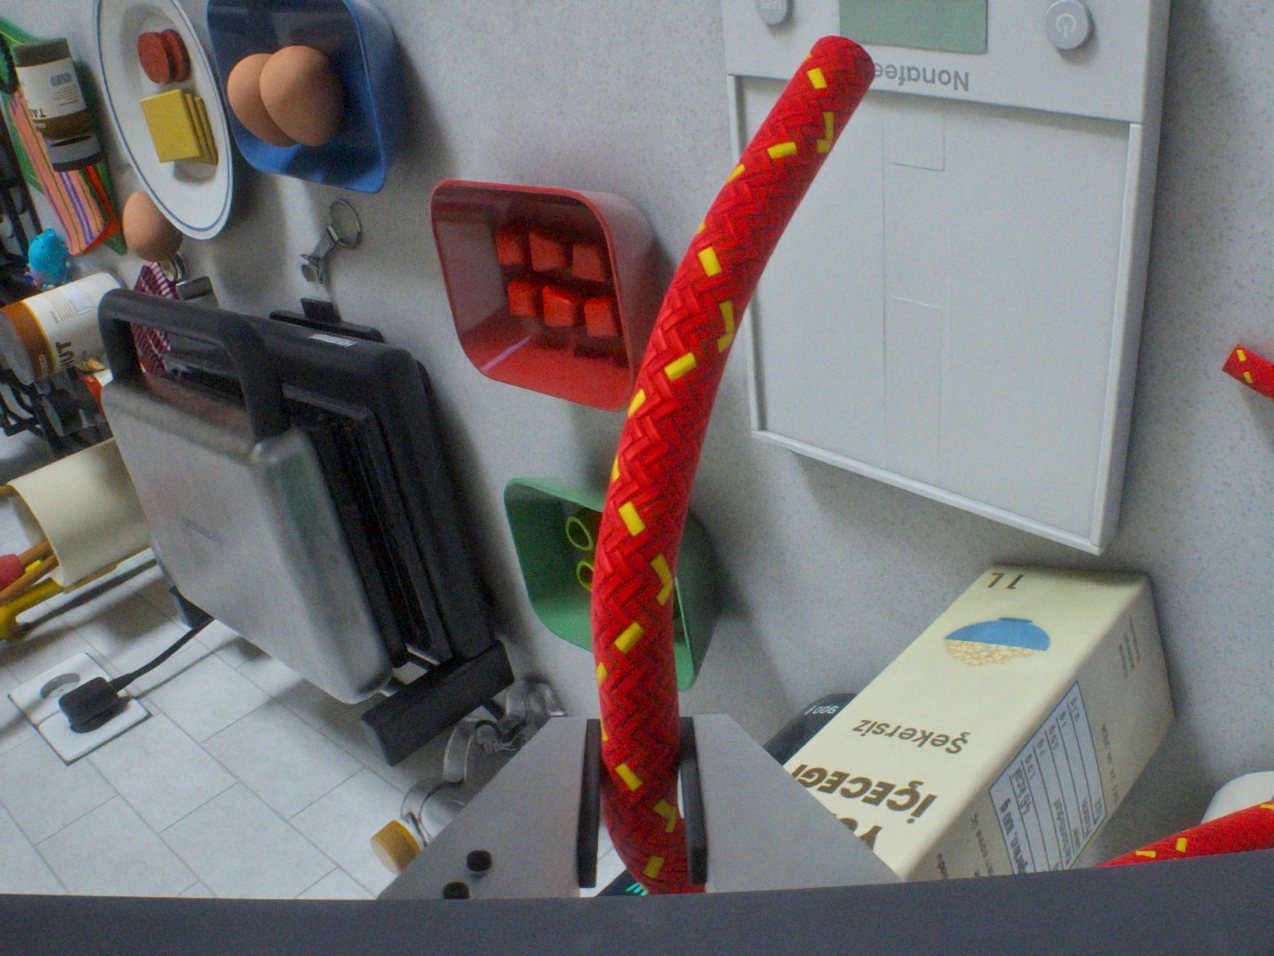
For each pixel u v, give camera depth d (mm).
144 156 784
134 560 1194
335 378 658
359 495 678
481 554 731
